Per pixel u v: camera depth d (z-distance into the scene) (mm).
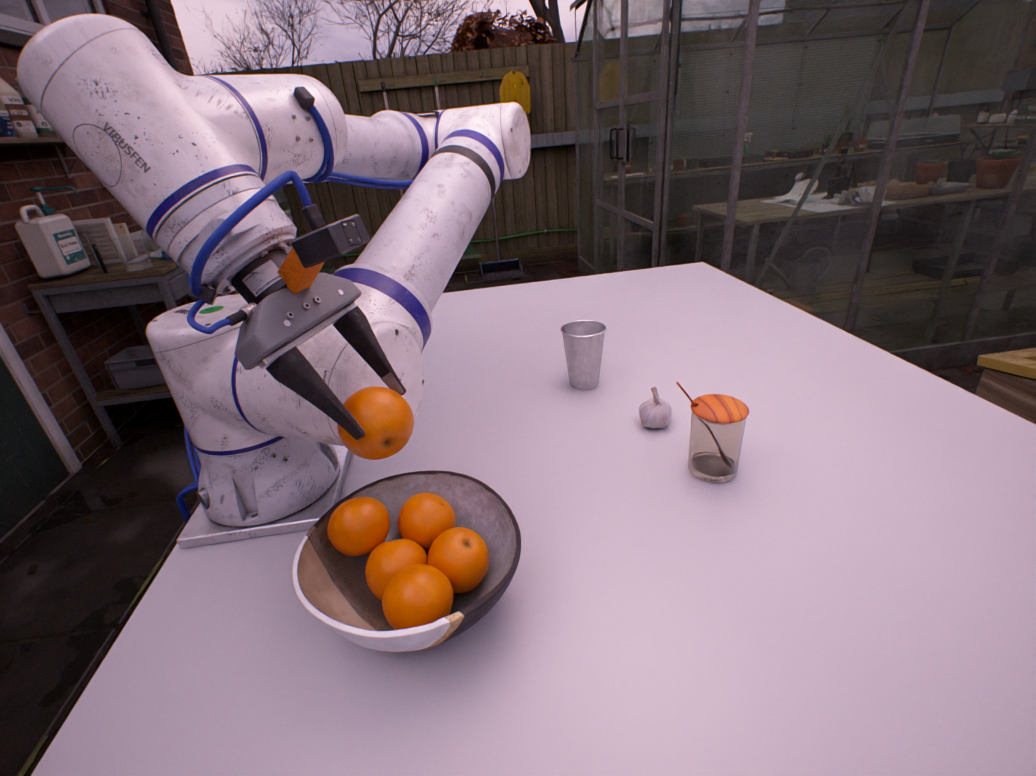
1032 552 574
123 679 531
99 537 1886
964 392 880
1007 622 503
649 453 802
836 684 465
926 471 709
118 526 1934
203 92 408
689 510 681
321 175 563
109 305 2207
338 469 798
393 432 460
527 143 1000
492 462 817
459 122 934
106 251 2414
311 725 473
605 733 445
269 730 472
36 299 2131
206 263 393
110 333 2658
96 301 2193
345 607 553
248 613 593
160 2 3598
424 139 940
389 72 4112
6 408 2016
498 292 1647
